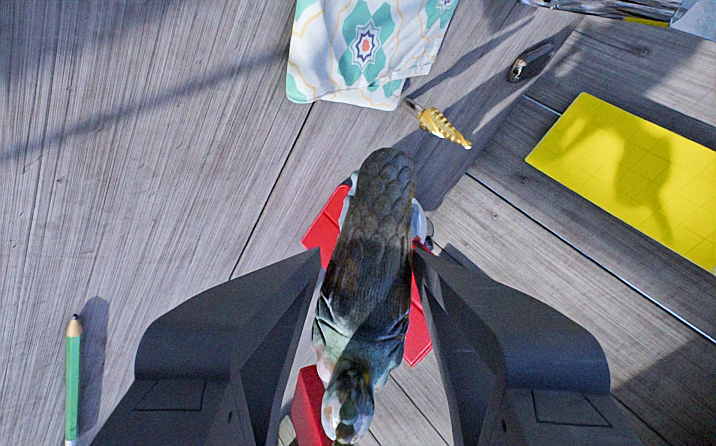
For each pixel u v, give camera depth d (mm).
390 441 661
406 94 292
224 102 183
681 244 390
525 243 503
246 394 99
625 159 412
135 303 237
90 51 134
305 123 236
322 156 269
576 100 435
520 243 507
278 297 95
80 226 176
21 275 174
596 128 425
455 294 93
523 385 68
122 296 225
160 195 194
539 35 395
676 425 425
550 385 67
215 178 212
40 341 207
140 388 69
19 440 252
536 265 496
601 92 445
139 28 139
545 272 490
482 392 98
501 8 306
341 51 199
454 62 311
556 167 450
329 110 240
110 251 197
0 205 148
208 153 197
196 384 69
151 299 245
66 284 193
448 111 366
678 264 414
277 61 189
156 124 167
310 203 301
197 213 221
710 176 375
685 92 403
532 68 408
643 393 440
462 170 527
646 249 428
